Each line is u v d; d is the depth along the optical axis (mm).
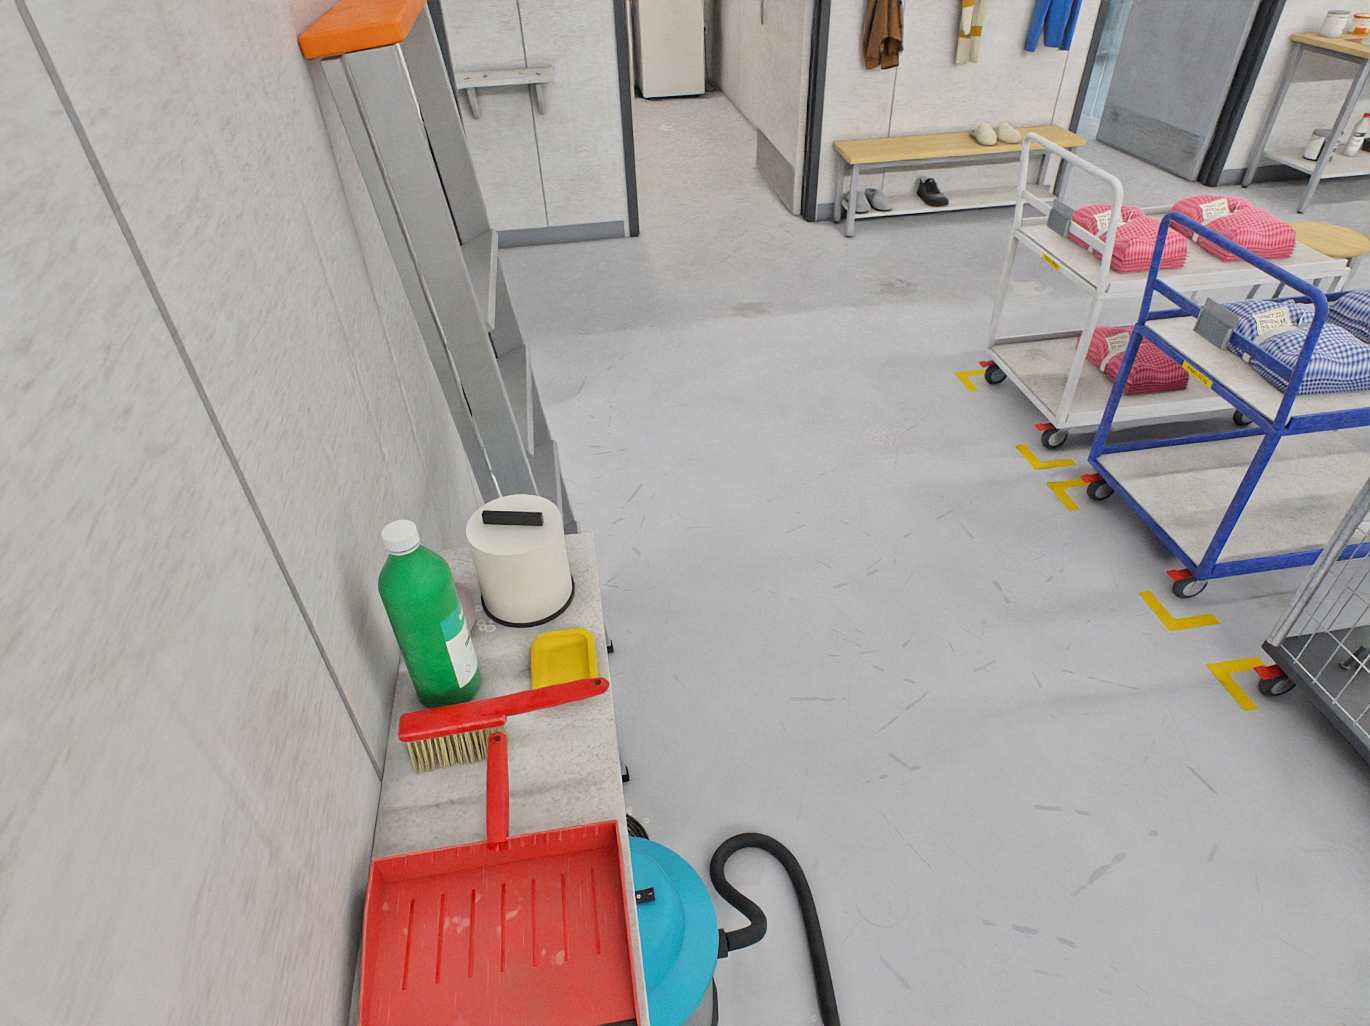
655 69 7172
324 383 903
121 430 498
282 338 791
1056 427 2945
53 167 463
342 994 737
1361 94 5012
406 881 836
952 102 4651
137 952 451
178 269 597
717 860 1826
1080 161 2565
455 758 944
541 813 894
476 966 770
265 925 606
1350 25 4739
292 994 636
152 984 461
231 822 574
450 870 841
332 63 986
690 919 1368
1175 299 2282
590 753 952
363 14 1030
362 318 1100
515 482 1408
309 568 787
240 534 645
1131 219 2828
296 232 872
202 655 562
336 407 936
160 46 612
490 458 1370
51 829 397
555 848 846
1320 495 2568
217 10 730
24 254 429
